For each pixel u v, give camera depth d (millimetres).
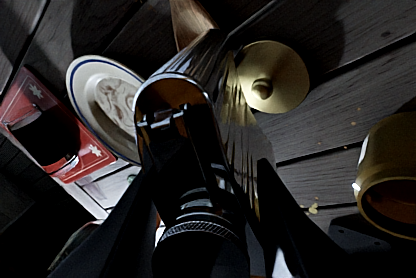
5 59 529
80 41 414
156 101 79
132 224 77
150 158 87
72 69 426
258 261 99
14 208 3673
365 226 387
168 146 79
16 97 588
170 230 79
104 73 409
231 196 89
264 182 87
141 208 85
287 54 278
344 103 295
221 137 83
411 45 241
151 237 95
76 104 481
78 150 614
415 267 394
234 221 84
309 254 64
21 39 471
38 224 4556
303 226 71
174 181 82
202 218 82
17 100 594
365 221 382
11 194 3688
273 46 279
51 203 3660
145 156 86
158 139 84
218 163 85
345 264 61
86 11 374
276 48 279
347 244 407
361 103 287
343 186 362
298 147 356
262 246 96
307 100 311
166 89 77
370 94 278
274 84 300
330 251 64
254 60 296
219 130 82
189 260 78
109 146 519
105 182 672
